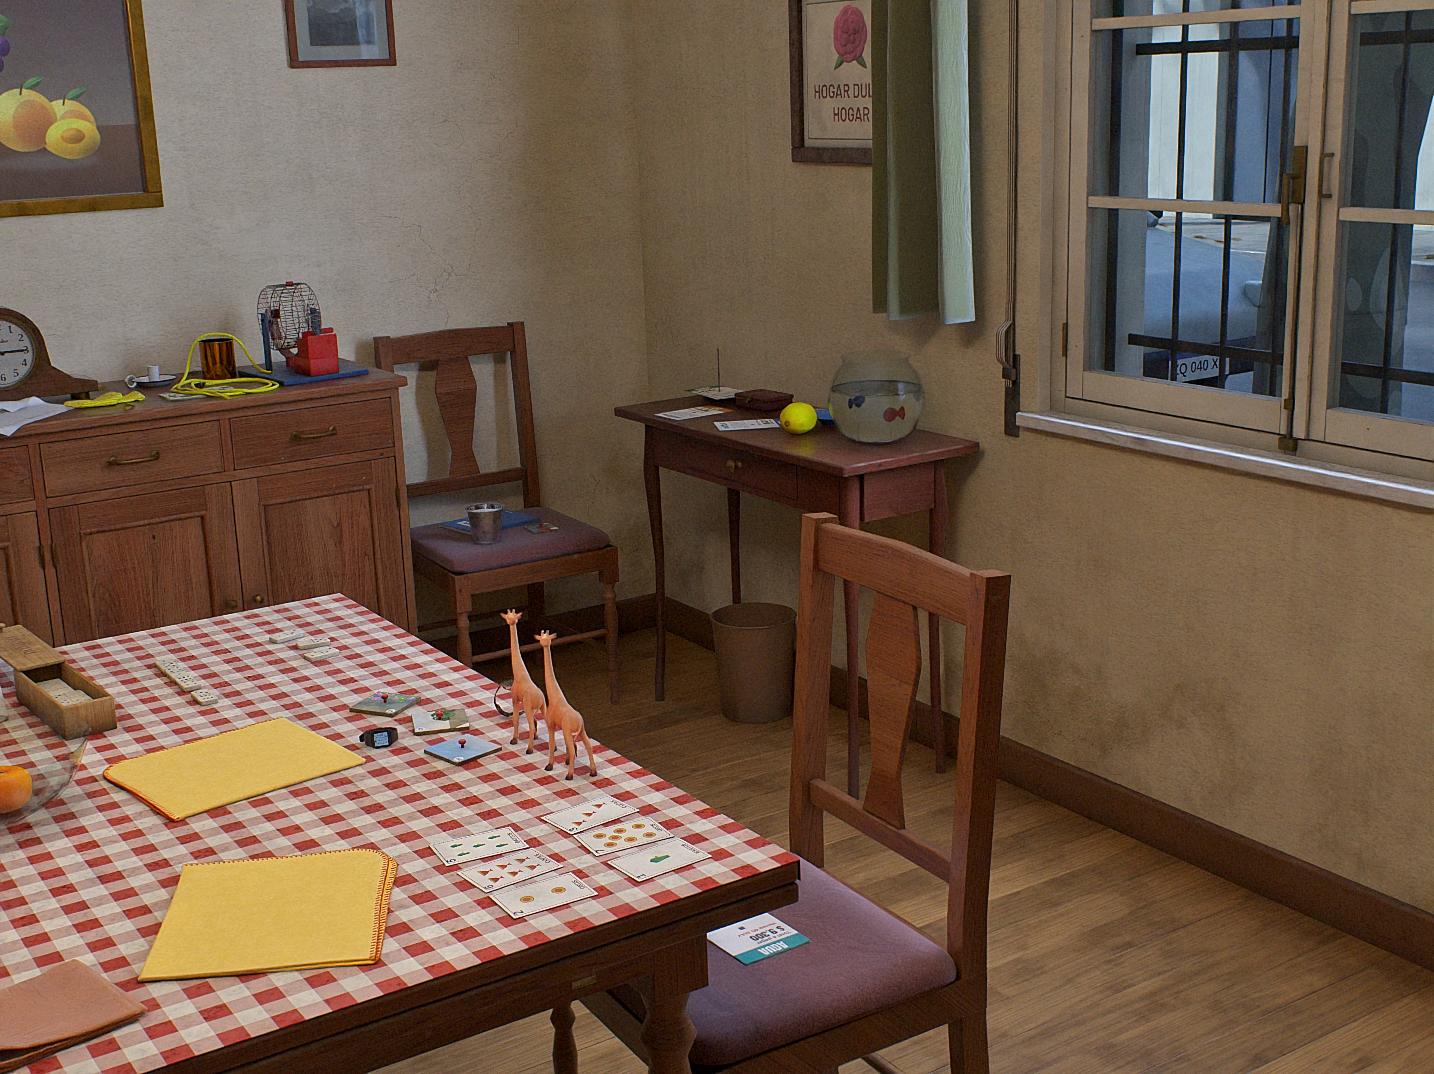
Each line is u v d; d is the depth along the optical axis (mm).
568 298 4861
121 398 3889
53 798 2095
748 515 4727
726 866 1849
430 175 4568
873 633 2401
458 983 1653
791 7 4163
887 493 3788
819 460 3718
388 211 4524
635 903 1773
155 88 4147
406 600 4246
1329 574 3156
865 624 4363
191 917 1763
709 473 4194
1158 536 3489
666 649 5004
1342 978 3081
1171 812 3567
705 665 4854
